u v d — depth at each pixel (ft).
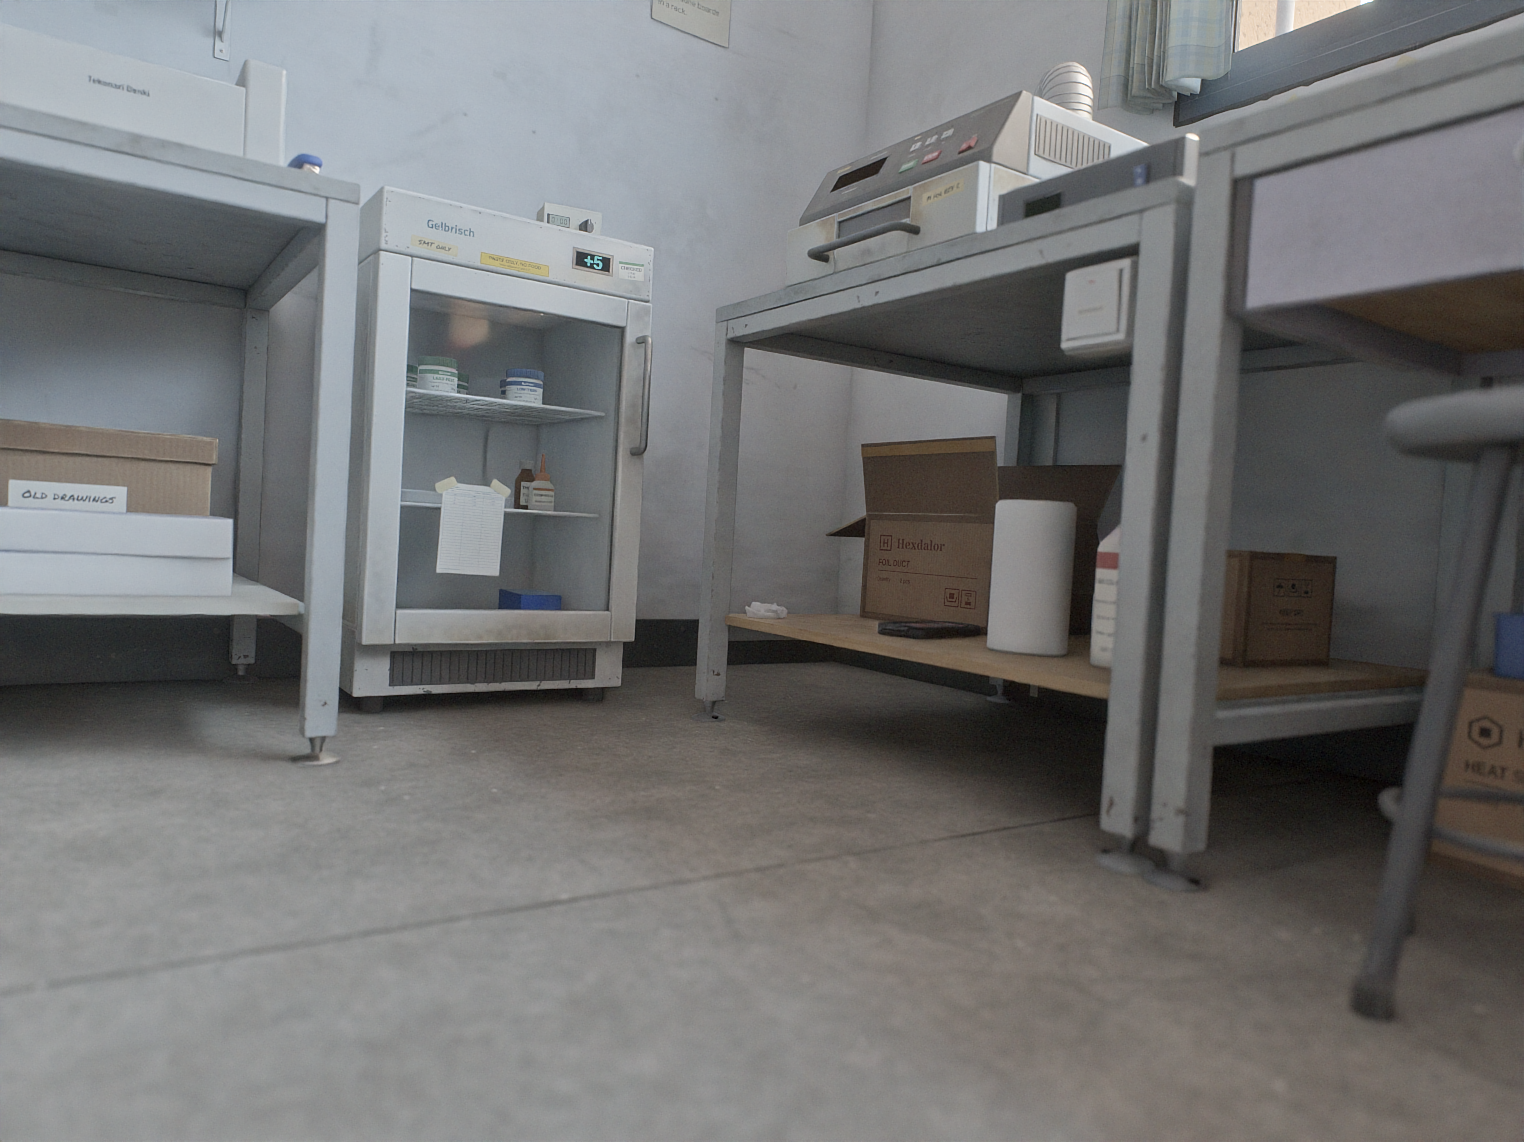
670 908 2.933
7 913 2.633
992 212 4.737
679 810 3.963
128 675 6.044
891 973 2.577
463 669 5.750
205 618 6.261
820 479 8.867
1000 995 2.486
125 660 6.031
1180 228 3.460
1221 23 5.968
